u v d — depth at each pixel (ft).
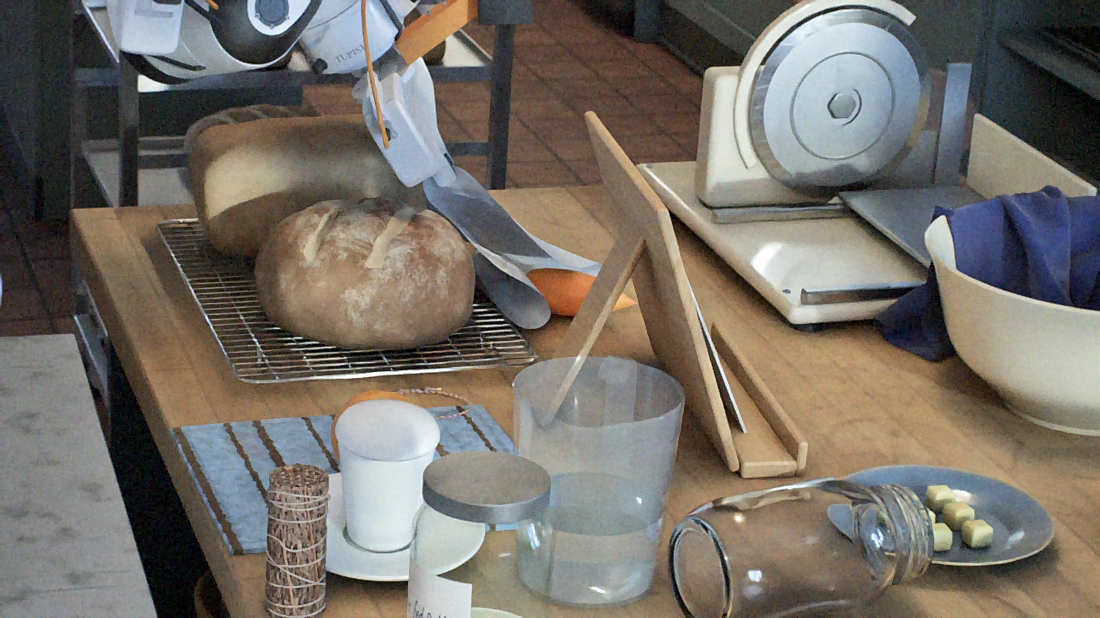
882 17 8.233
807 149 8.312
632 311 7.715
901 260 7.985
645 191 6.470
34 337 7.450
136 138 12.213
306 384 7.051
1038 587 6.172
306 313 7.084
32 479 6.572
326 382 7.072
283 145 7.642
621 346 7.448
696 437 6.875
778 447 6.731
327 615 5.827
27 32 16.683
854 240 8.134
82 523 6.357
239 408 6.873
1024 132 16.417
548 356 7.344
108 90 16.685
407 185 7.194
